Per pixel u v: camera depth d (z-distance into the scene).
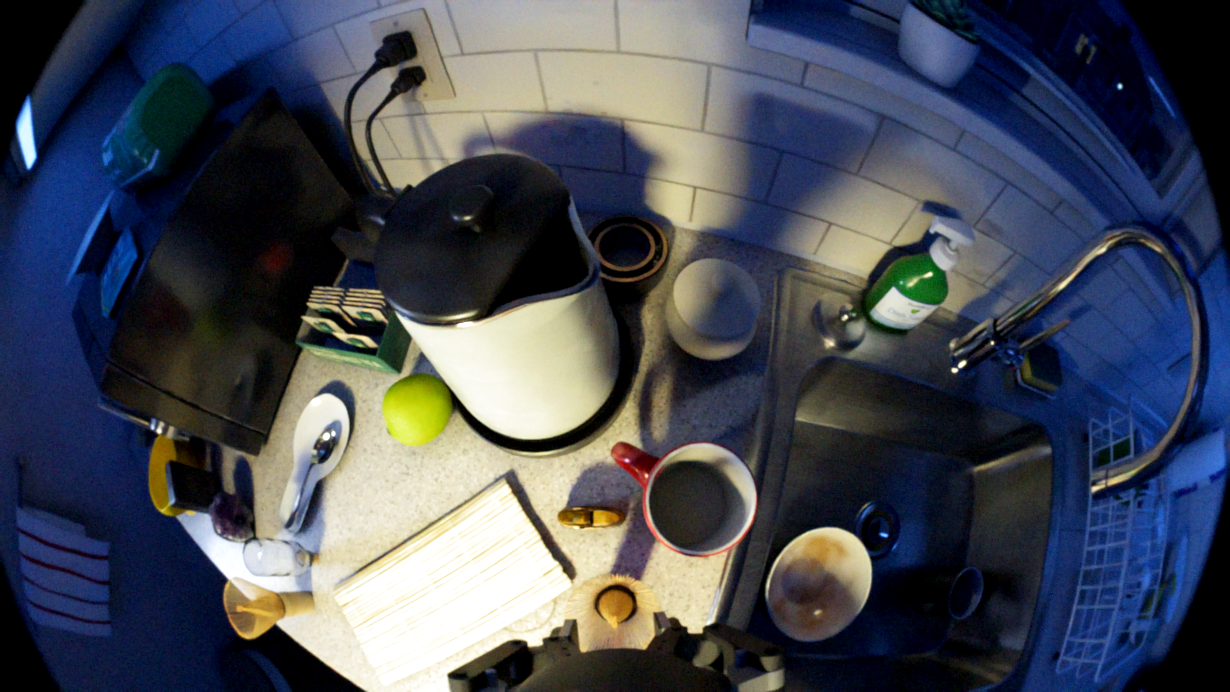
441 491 0.377
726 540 0.271
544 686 0.086
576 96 0.333
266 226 0.333
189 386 0.269
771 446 0.370
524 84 0.330
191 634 0.513
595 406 0.350
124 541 0.369
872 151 0.280
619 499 0.366
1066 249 0.222
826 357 0.396
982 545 0.416
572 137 0.385
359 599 0.330
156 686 0.299
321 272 0.443
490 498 0.361
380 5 0.241
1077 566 0.243
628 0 0.227
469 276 0.195
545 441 0.367
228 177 0.259
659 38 0.255
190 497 0.315
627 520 0.359
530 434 0.342
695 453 0.307
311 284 0.431
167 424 0.261
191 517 0.370
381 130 0.416
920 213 0.312
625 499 0.366
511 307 0.198
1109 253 0.128
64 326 0.227
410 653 0.309
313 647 0.314
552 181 0.217
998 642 0.282
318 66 0.311
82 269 0.195
